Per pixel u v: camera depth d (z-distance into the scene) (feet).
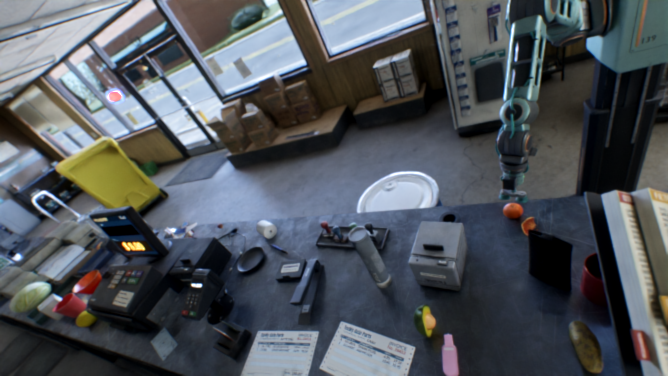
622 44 2.963
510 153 2.581
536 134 8.608
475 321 2.420
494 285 2.574
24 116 24.375
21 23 9.514
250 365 2.965
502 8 7.196
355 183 10.530
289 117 14.985
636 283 1.452
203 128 19.217
